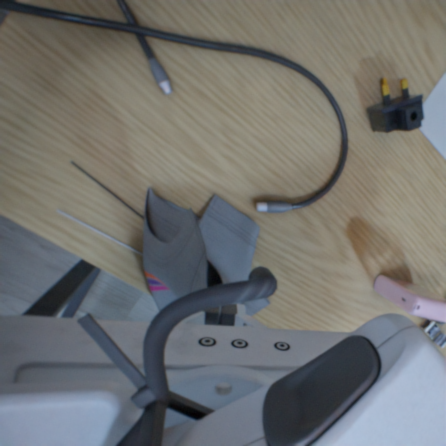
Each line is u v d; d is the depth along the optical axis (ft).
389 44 1.257
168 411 0.443
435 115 1.407
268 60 1.154
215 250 1.289
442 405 0.281
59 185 1.094
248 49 1.107
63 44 0.980
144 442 0.261
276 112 1.218
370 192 1.441
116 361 0.284
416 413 0.269
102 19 0.956
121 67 1.039
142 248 1.238
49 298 1.630
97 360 0.482
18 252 3.109
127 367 0.286
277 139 1.251
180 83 1.099
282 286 1.468
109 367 0.486
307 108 1.246
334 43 1.198
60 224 1.133
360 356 0.276
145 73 1.062
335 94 1.259
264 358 0.569
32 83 0.988
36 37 0.957
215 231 1.275
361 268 1.561
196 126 1.156
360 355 0.277
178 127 1.140
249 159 1.245
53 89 1.007
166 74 1.079
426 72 1.336
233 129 1.194
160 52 1.055
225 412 0.299
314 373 0.293
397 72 1.301
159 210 1.112
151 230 1.141
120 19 0.999
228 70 1.128
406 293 1.374
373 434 0.254
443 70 1.354
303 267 1.467
